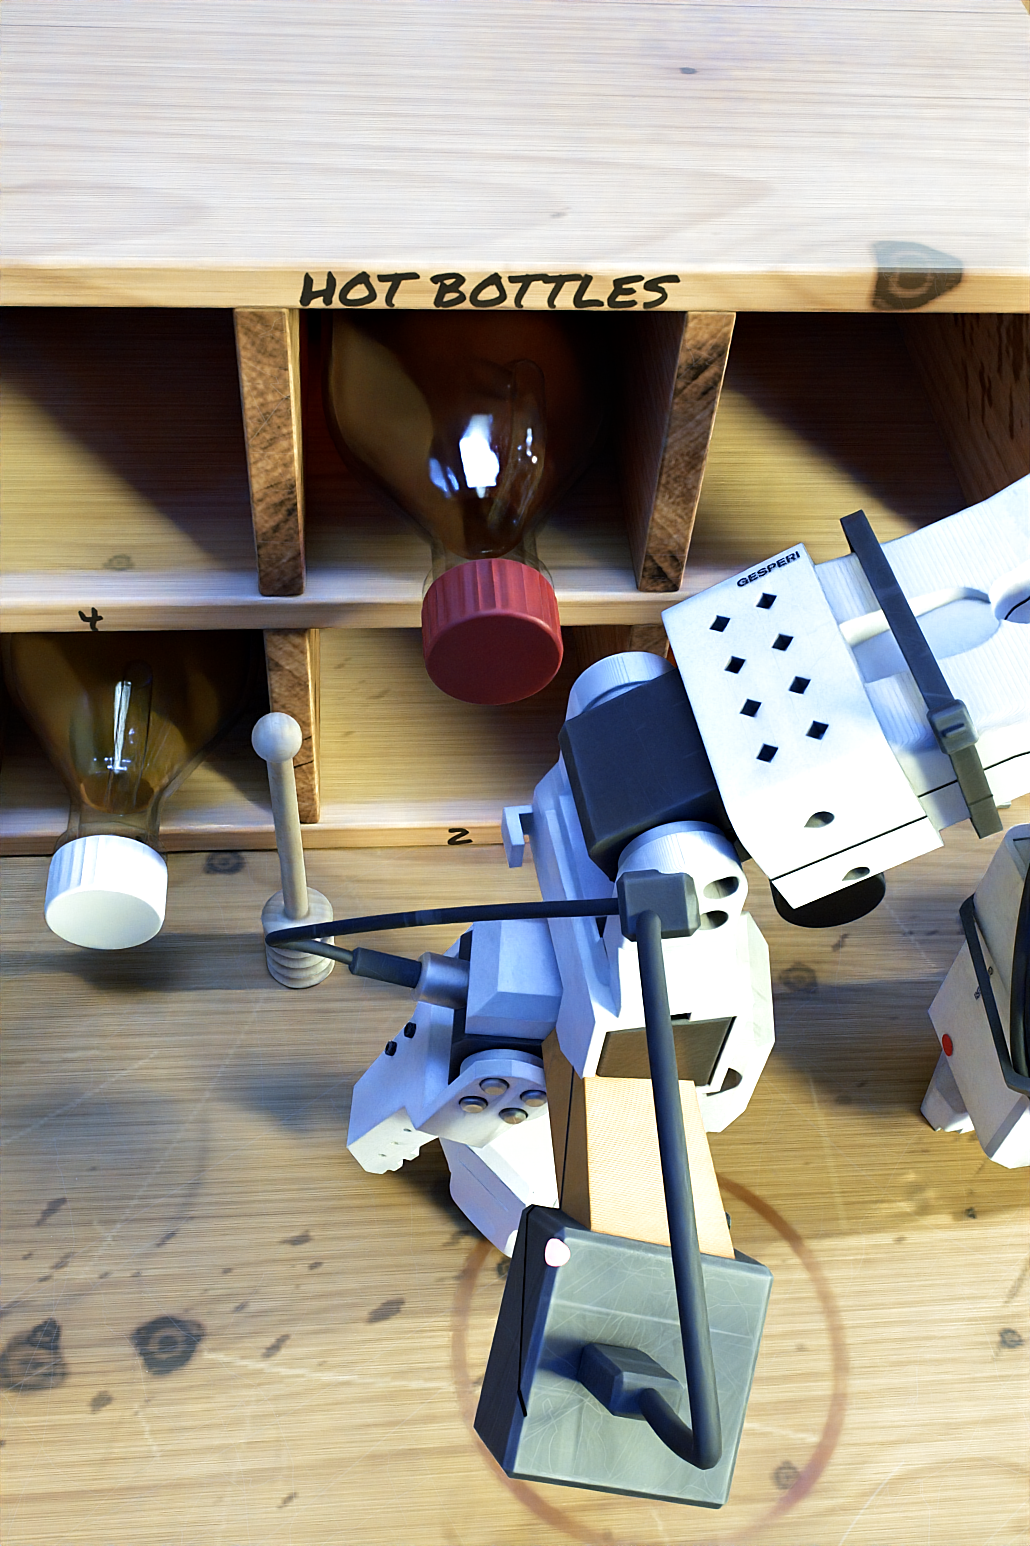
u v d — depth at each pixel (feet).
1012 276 1.106
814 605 0.867
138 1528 1.183
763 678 0.859
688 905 0.847
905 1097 1.454
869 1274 1.343
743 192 1.145
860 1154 1.414
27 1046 1.433
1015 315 1.316
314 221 1.088
